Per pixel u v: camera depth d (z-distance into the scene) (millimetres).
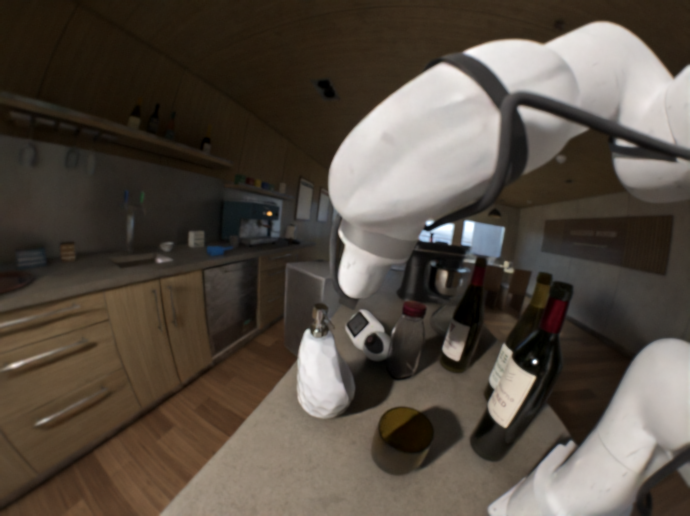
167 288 828
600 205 2064
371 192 101
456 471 171
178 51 793
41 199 346
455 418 274
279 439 214
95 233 691
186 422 698
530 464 148
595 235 2164
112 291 528
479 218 5240
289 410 274
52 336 249
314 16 726
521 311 3092
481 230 8077
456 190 88
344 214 119
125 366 542
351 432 248
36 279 252
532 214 4270
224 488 118
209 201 1636
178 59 870
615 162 84
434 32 749
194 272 1009
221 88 1364
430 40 816
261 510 107
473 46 767
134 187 918
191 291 992
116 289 548
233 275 1359
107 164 694
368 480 167
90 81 413
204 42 788
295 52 1022
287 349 1685
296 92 1534
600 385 944
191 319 989
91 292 432
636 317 1191
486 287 3161
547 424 211
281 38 881
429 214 102
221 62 1025
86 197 605
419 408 305
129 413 491
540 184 2652
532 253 4141
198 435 655
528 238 4391
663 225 922
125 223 894
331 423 262
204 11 553
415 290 893
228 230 1796
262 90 1476
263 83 1369
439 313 786
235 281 1385
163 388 731
